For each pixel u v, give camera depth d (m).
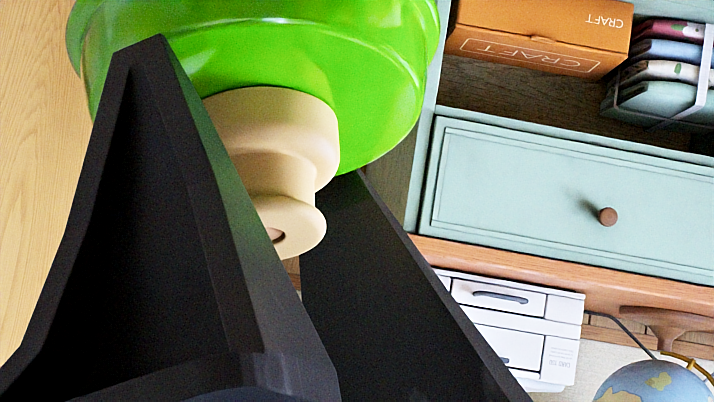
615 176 2.324
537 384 2.398
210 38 0.275
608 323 2.728
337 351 0.324
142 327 0.251
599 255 2.304
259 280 0.232
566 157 2.314
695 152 2.743
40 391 0.245
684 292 2.310
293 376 0.221
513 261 2.270
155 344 0.249
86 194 0.261
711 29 2.458
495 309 2.550
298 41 0.277
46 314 0.246
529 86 2.736
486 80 2.724
